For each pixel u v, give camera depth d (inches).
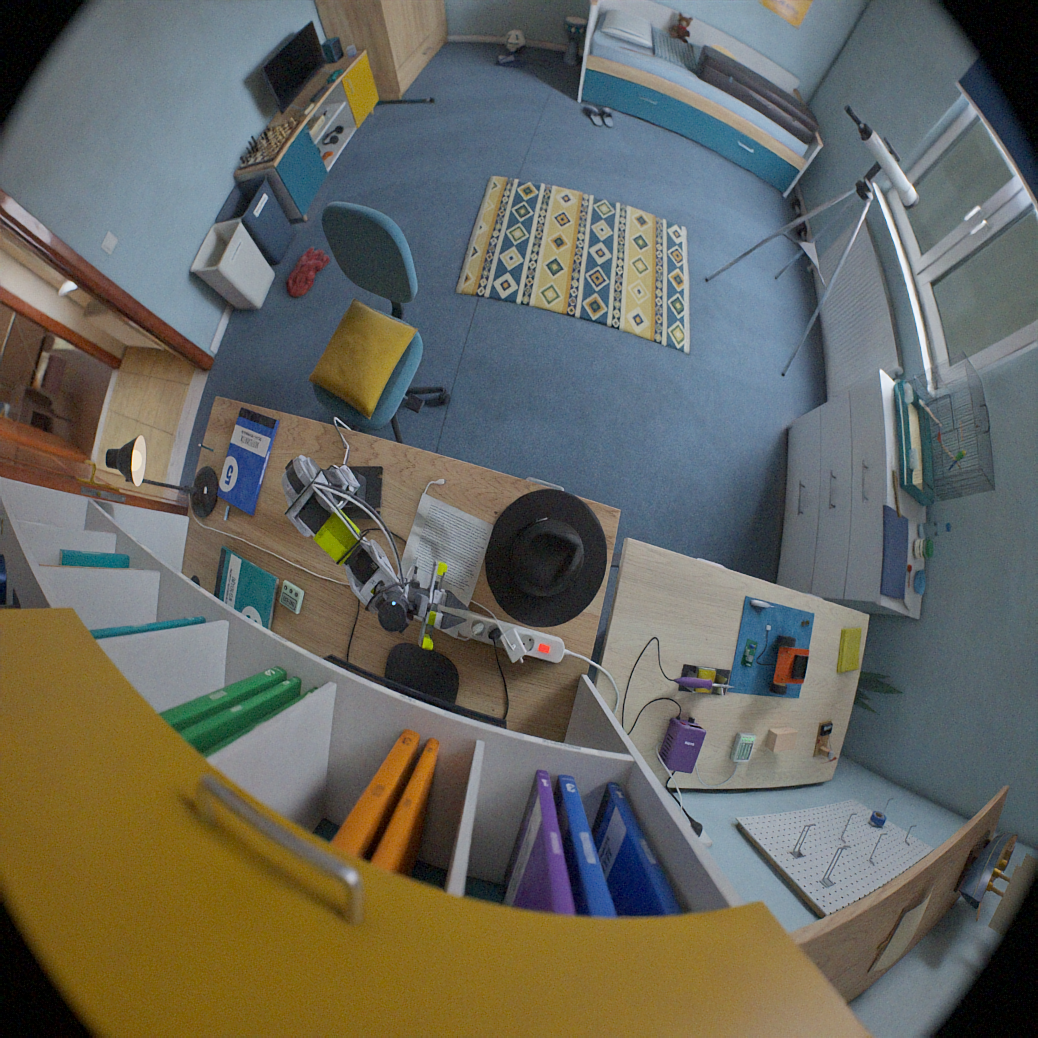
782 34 42.91
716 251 74.77
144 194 32.36
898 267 39.07
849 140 46.30
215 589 36.56
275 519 38.11
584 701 32.86
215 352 71.11
